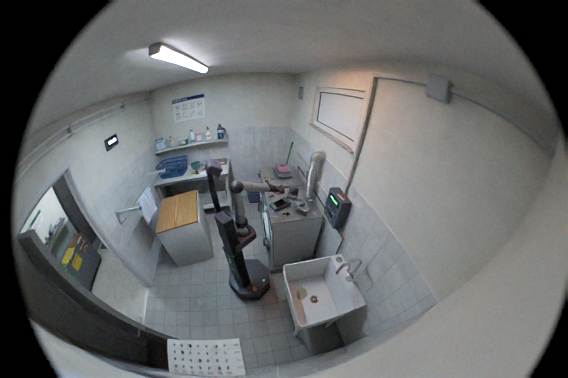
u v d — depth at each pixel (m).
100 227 0.887
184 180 2.279
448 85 0.316
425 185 0.647
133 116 1.280
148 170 1.950
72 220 1.057
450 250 0.526
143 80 0.750
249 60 1.105
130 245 1.423
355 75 0.913
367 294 1.189
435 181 0.583
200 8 0.151
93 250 1.466
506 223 0.242
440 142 0.504
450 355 0.089
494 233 0.300
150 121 1.777
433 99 0.451
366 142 1.032
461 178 0.441
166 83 1.382
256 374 0.665
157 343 1.187
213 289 1.954
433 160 0.570
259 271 1.993
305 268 1.544
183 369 0.566
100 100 0.508
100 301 0.353
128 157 1.378
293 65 1.372
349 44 0.525
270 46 0.709
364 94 0.948
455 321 0.179
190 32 0.298
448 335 0.149
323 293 1.555
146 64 0.437
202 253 2.170
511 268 0.104
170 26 0.184
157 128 1.975
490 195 0.310
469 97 0.256
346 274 1.395
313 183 1.880
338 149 1.411
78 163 0.503
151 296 1.629
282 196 1.984
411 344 0.252
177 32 0.252
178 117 2.021
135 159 1.552
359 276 1.300
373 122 0.912
